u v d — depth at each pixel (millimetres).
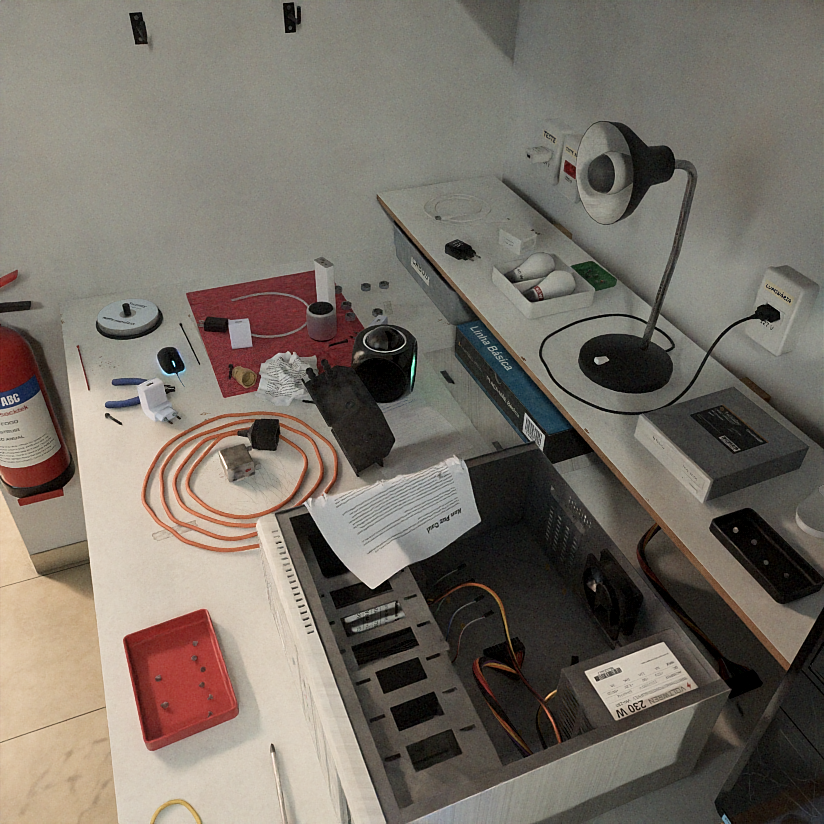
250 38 1511
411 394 1454
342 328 1614
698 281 1346
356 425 1198
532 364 1282
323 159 1711
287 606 870
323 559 1064
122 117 1509
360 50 1603
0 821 1614
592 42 1470
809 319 1147
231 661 1017
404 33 1616
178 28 1456
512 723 937
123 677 998
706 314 1347
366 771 727
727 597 934
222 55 1511
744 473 1044
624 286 1480
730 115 1199
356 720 768
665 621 880
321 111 1647
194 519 1205
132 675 976
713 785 906
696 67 1242
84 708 1802
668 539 1190
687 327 1400
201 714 957
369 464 1261
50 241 1597
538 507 1123
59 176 1530
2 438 1637
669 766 867
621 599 910
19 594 2043
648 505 1044
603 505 1243
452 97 1739
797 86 1079
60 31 1390
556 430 1269
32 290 1643
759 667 1024
